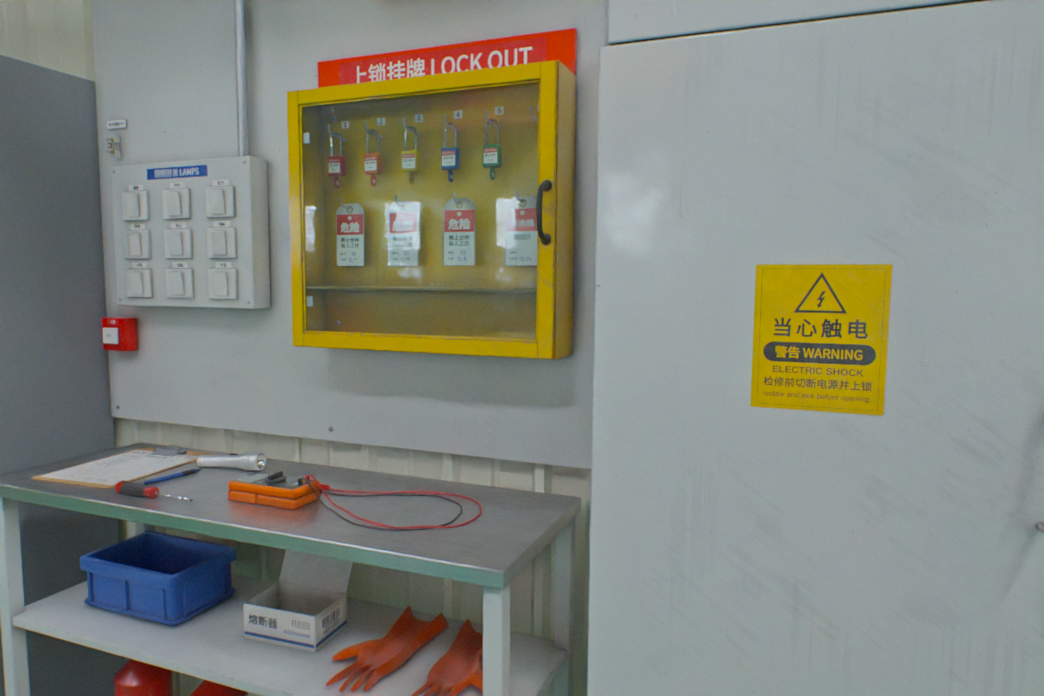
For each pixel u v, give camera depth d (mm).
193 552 1771
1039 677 856
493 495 1498
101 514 1438
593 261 1440
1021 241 824
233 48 1732
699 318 969
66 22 1984
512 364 1527
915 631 902
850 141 881
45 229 1809
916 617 901
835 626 938
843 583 930
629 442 1021
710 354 968
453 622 1607
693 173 955
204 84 1775
